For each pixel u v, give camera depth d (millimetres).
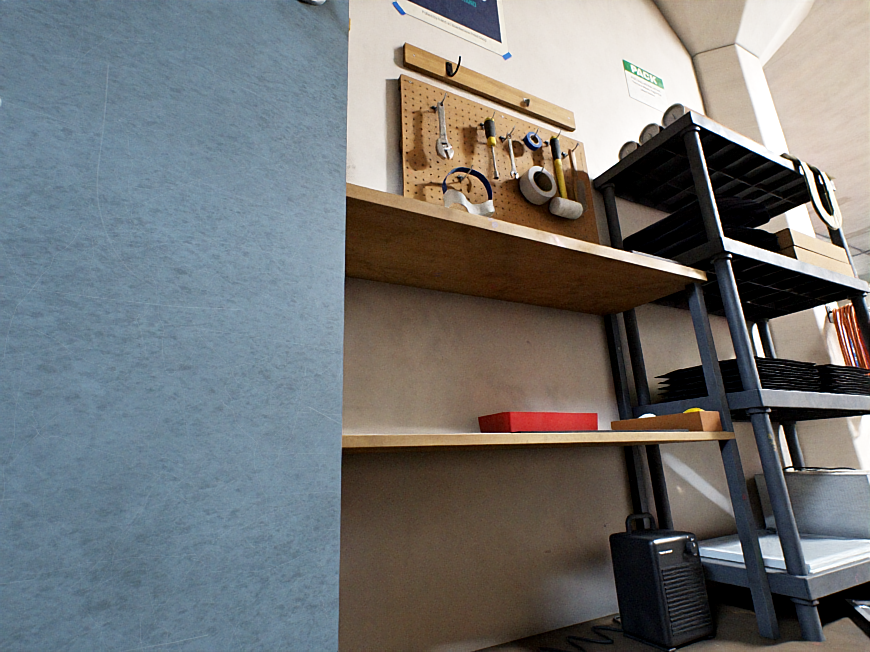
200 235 420
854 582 1117
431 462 1123
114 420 346
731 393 1217
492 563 1124
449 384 1209
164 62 441
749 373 1197
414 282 1209
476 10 1708
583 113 1850
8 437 308
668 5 2422
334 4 603
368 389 1100
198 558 356
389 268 1116
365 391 1095
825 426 1856
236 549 373
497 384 1281
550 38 1891
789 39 3010
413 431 1124
